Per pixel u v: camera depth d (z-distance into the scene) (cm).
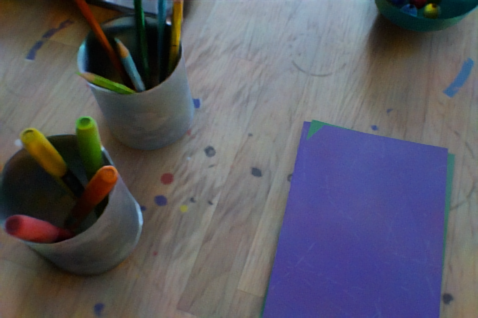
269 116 49.7
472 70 52.1
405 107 50.0
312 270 41.7
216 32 55.2
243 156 47.6
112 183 32.7
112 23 43.5
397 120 49.3
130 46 46.9
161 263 42.7
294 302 40.4
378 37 54.5
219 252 43.1
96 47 43.9
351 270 41.6
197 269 42.4
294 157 47.5
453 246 43.0
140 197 45.7
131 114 42.1
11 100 51.1
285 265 41.9
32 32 55.6
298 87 51.4
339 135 47.9
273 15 56.3
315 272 41.6
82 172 43.6
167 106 43.1
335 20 55.8
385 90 51.1
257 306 40.8
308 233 43.2
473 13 56.0
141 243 43.6
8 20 56.5
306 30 55.1
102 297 41.4
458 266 42.2
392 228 43.3
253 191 45.8
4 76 52.6
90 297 41.4
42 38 55.1
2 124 49.7
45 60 53.6
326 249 42.5
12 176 37.3
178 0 36.0
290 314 39.9
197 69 52.7
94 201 35.6
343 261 42.0
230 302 41.0
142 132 45.1
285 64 52.9
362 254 42.3
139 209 44.8
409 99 50.5
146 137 45.9
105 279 42.1
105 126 49.4
